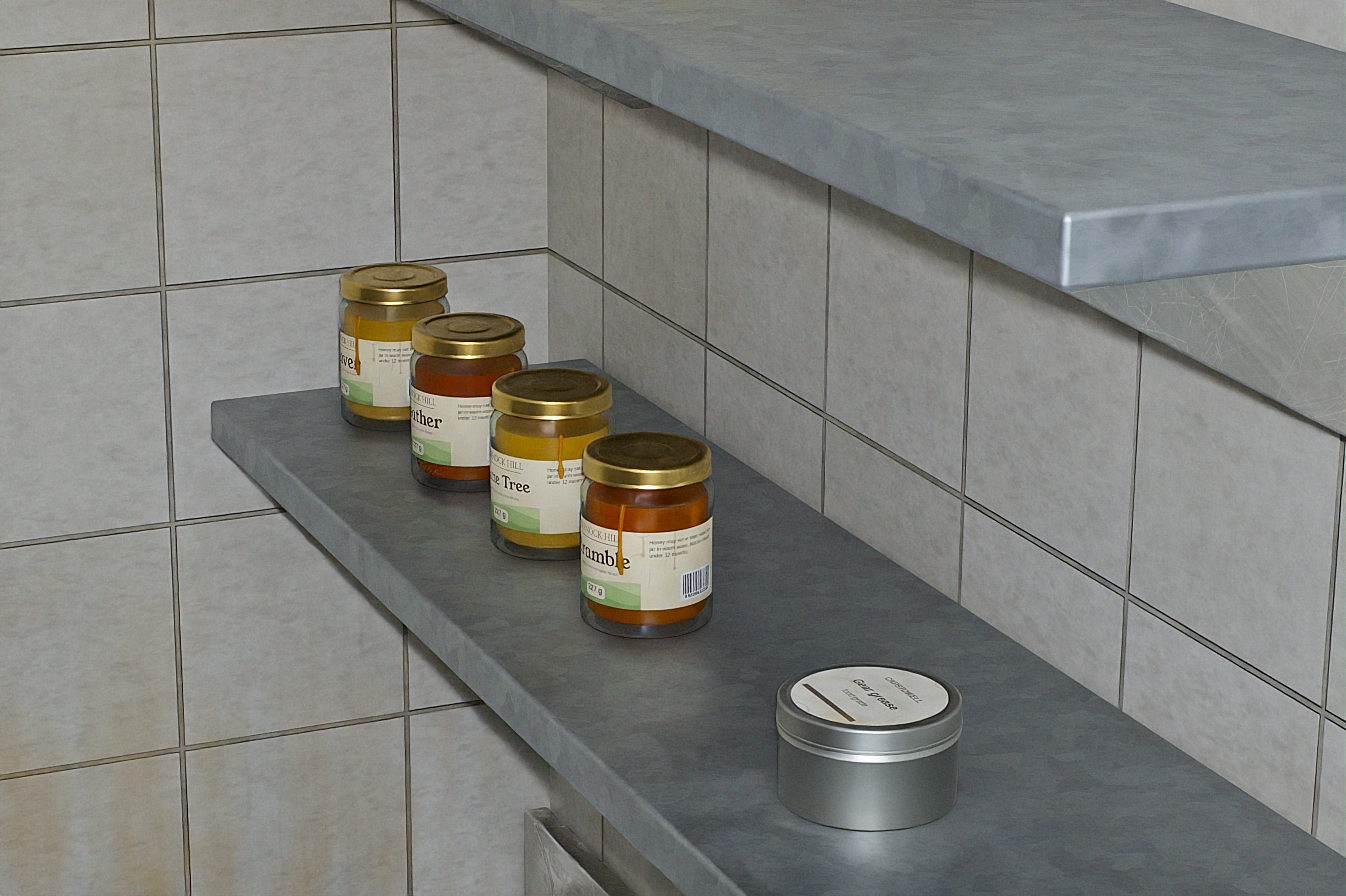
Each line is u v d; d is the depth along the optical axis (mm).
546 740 1433
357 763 2083
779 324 1735
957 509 1573
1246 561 1344
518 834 2147
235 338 1967
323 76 1943
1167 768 1376
